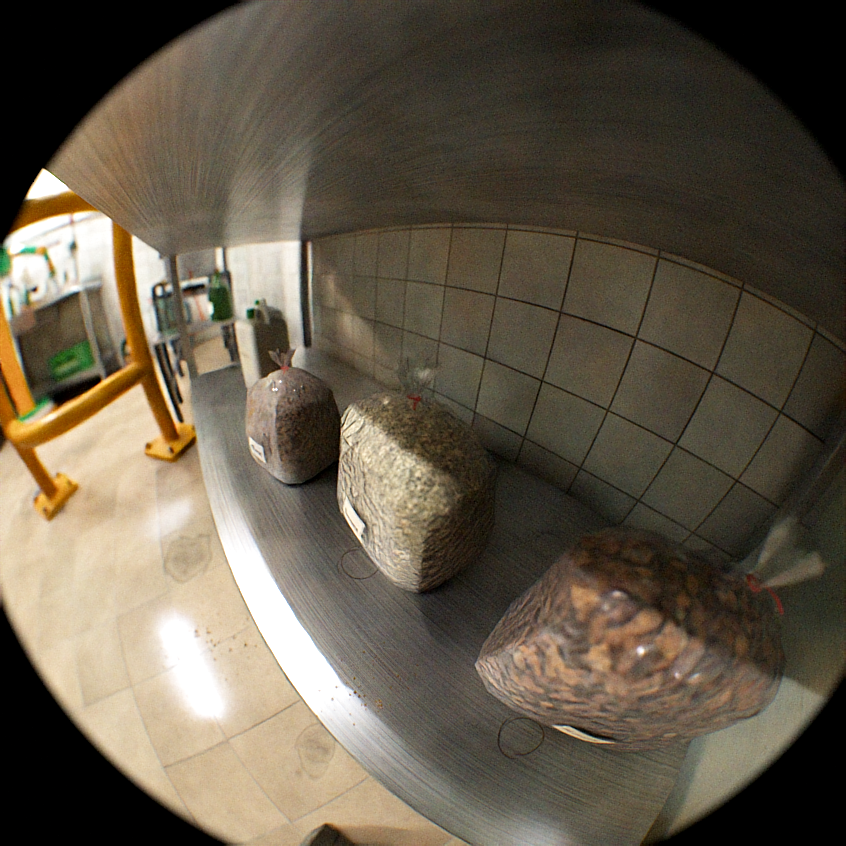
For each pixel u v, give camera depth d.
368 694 0.219
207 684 0.259
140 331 0.549
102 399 0.430
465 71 0.058
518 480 0.586
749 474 0.289
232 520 0.392
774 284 0.149
